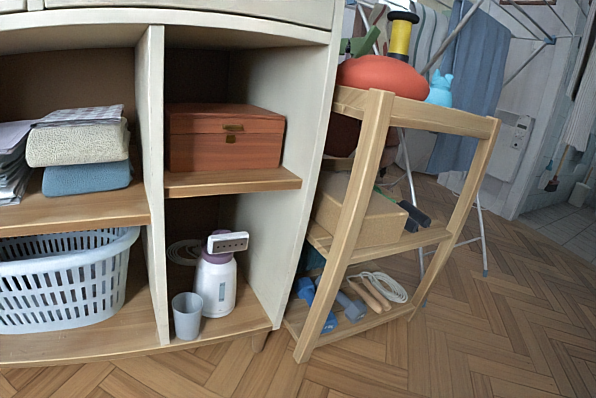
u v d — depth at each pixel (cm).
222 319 61.5
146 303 64.5
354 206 43.8
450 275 93.2
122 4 26.9
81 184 45.5
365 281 79.1
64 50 59.2
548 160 136.0
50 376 55.8
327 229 57.5
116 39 44.7
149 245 52.7
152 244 44.8
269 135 47.0
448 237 59.6
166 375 59.8
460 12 60.1
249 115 44.5
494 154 140.4
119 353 51.9
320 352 66.3
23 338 51.6
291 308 72.2
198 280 59.6
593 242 118.0
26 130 49.5
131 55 64.3
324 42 34.8
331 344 68.4
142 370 60.5
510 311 73.6
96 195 46.5
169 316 61.5
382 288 78.1
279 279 57.0
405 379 57.3
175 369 61.4
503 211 143.7
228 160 47.2
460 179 170.8
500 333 65.9
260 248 64.7
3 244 67.3
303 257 77.6
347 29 261.9
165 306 49.6
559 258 102.2
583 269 92.4
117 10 27.2
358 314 64.9
